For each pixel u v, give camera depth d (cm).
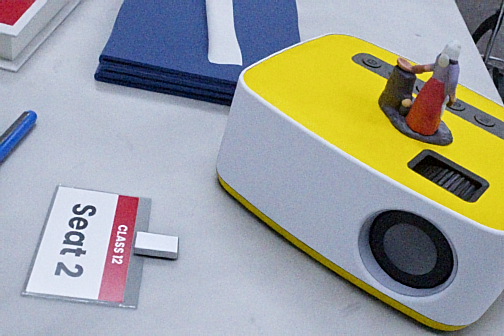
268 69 42.6
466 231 34.4
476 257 34.9
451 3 86.2
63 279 36.1
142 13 59.4
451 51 36.5
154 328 35.0
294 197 40.1
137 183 44.2
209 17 60.3
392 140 38.6
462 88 46.3
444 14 82.3
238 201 44.8
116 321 34.8
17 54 53.3
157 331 34.8
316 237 40.1
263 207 42.2
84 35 59.0
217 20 59.2
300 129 38.2
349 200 37.6
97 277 36.7
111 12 63.8
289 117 38.7
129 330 34.5
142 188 43.9
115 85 53.4
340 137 37.8
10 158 43.5
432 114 38.2
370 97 42.3
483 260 34.9
